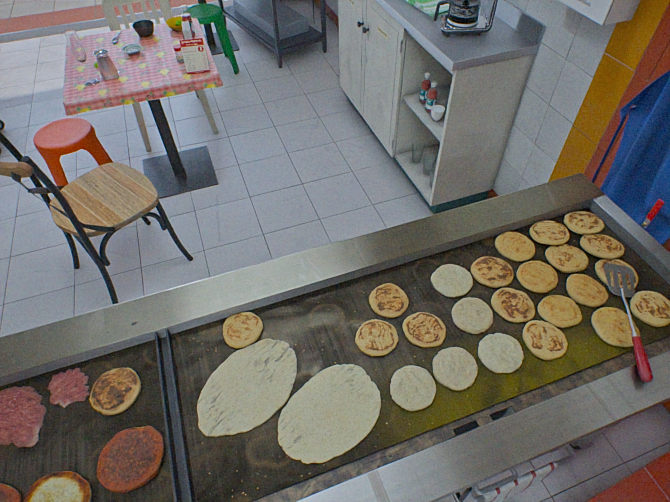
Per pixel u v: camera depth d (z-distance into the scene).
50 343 1.015
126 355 1.031
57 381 0.987
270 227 2.534
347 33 2.881
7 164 1.528
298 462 0.875
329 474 0.866
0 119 3.165
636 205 1.651
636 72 1.563
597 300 1.089
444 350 1.011
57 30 4.265
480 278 1.140
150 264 2.373
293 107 3.331
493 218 1.249
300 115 3.261
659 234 1.588
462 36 1.997
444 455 0.845
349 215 2.586
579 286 1.113
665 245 1.637
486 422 0.926
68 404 0.958
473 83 1.971
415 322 1.058
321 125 3.174
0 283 2.308
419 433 0.907
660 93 1.481
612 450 1.730
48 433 0.919
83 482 0.835
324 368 1.002
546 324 1.049
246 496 0.838
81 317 1.059
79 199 2.032
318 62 3.772
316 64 3.750
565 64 1.838
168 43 2.379
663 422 1.796
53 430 0.923
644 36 1.500
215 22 3.358
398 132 2.628
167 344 1.051
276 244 2.450
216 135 3.118
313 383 0.975
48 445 0.904
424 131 2.692
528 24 1.946
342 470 0.870
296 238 2.476
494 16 2.127
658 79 1.446
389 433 0.908
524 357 1.011
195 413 0.941
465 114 2.084
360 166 2.871
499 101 2.100
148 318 1.054
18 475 0.868
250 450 0.891
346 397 0.952
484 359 0.995
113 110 3.346
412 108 2.390
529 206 1.277
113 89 2.082
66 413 0.946
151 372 1.003
